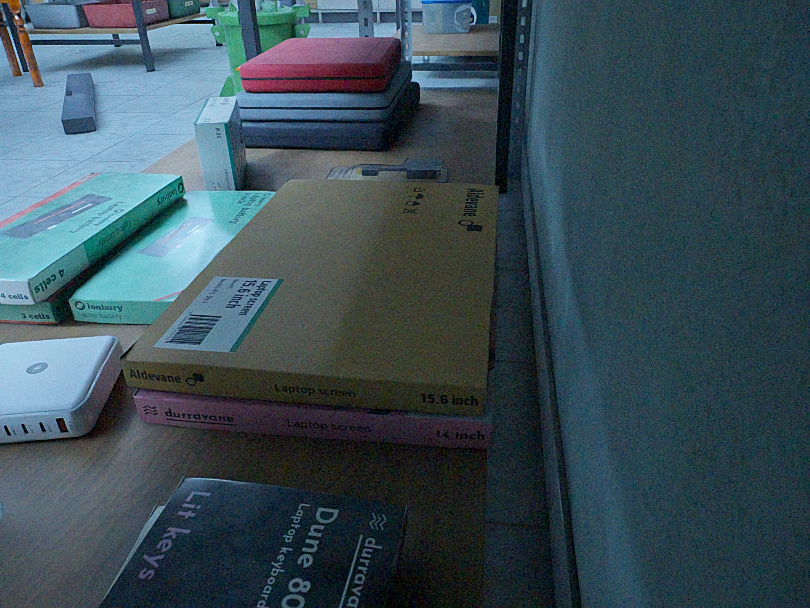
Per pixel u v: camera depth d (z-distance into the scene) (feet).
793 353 0.574
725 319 0.740
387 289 1.680
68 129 6.891
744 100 0.715
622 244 1.324
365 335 1.486
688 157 0.908
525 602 1.919
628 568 1.141
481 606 1.071
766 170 0.649
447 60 10.710
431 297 1.639
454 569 1.133
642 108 1.204
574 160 2.154
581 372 1.784
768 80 0.654
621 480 1.229
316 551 1.037
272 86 3.345
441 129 3.794
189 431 1.473
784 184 0.608
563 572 1.767
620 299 1.317
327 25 15.765
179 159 3.375
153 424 1.498
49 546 1.197
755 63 0.689
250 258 1.867
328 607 0.949
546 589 1.956
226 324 1.546
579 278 1.908
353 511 1.108
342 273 1.768
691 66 0.915
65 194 2.401
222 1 23.089
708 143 0.827
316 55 3.536
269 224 2.095
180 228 2.314
